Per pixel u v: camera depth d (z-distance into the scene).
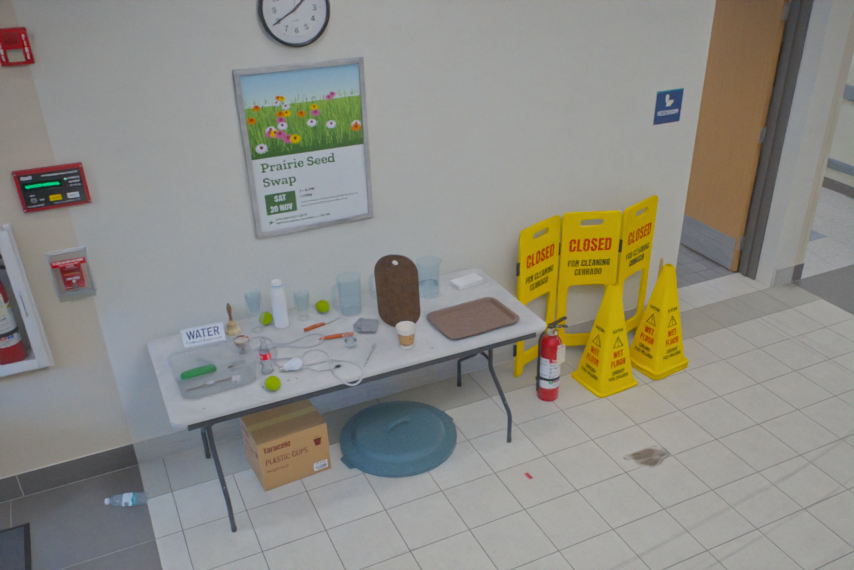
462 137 4.155
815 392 4.708
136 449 4.124
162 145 3.500
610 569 3.527
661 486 3.999
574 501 3.908
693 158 6.199
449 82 3.979
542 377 4.564
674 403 4.620
